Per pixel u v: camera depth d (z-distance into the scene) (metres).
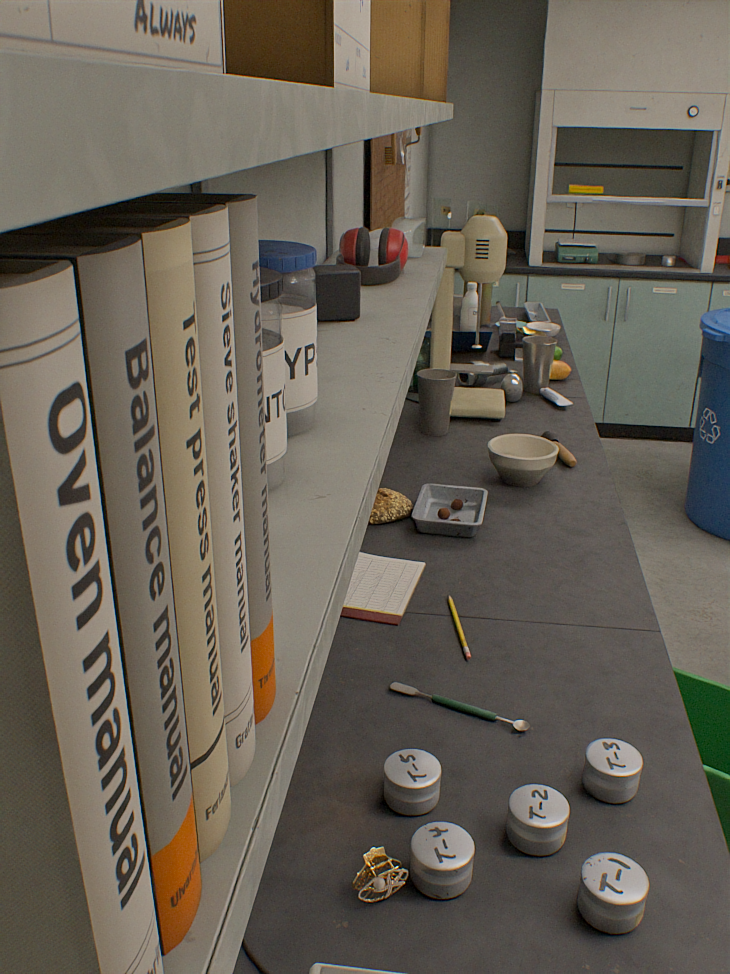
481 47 4.532
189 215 0.303
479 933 0.837
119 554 0.256
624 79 3.974
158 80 0.214
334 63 0.531
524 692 1.189
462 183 4.817
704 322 3.465
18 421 0.193
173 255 0.274
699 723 1.911
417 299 1.427
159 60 0.272
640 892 0.826
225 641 0.375
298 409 0.820
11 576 0.207
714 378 3.463
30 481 0.199
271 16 0.514
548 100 4.053
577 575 1.487
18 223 0.154
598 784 0.993
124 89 0.194
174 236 0.272
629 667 1.243
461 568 1.507
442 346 2.187
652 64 3.933
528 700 1.173
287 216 1.480
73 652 0.222
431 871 0.858
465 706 1.144
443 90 1.546
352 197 2.181
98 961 0.259
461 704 1.147
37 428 0.197
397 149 2.558
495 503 1.754
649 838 0.948
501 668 1.240
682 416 4.541
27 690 0.221
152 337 0.274
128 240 0.246
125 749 0.257
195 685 0.332
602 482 1.857
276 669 0.490
